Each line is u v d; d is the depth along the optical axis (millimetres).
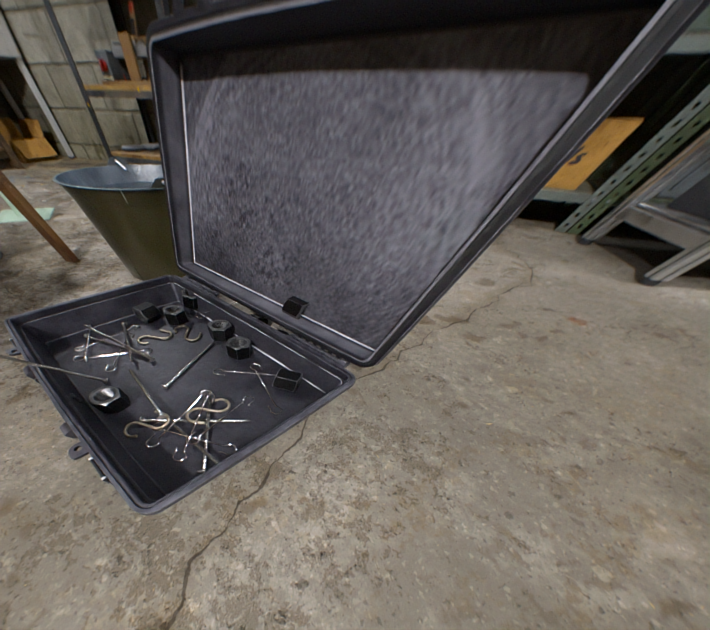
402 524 288
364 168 244
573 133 143
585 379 451
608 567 265
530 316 586
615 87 129
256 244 389
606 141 819
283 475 323
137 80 1195
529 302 628
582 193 896
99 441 285
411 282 271
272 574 255
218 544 272
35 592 242
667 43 116
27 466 325
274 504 300
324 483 318
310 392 407
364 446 353
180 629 227
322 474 325
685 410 408
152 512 225
